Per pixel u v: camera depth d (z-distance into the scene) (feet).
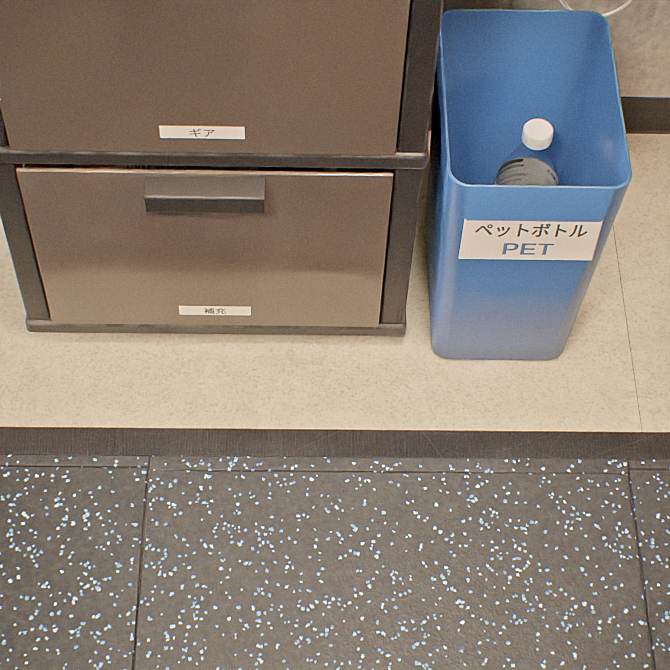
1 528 4.832
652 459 5.049
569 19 4.800
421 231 5.573
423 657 4.629
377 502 4.928
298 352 5.252
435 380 5.204
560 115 5.168
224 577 4.759
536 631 4.689
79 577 4.744
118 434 5.039
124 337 5.265
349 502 4.924
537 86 5.051
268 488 4.944
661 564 4.833
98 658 4.594
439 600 4.738
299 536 4.849
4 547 4.795
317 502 4.921
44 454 4.986
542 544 4.860
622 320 5.373
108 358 5.213
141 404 5.112
